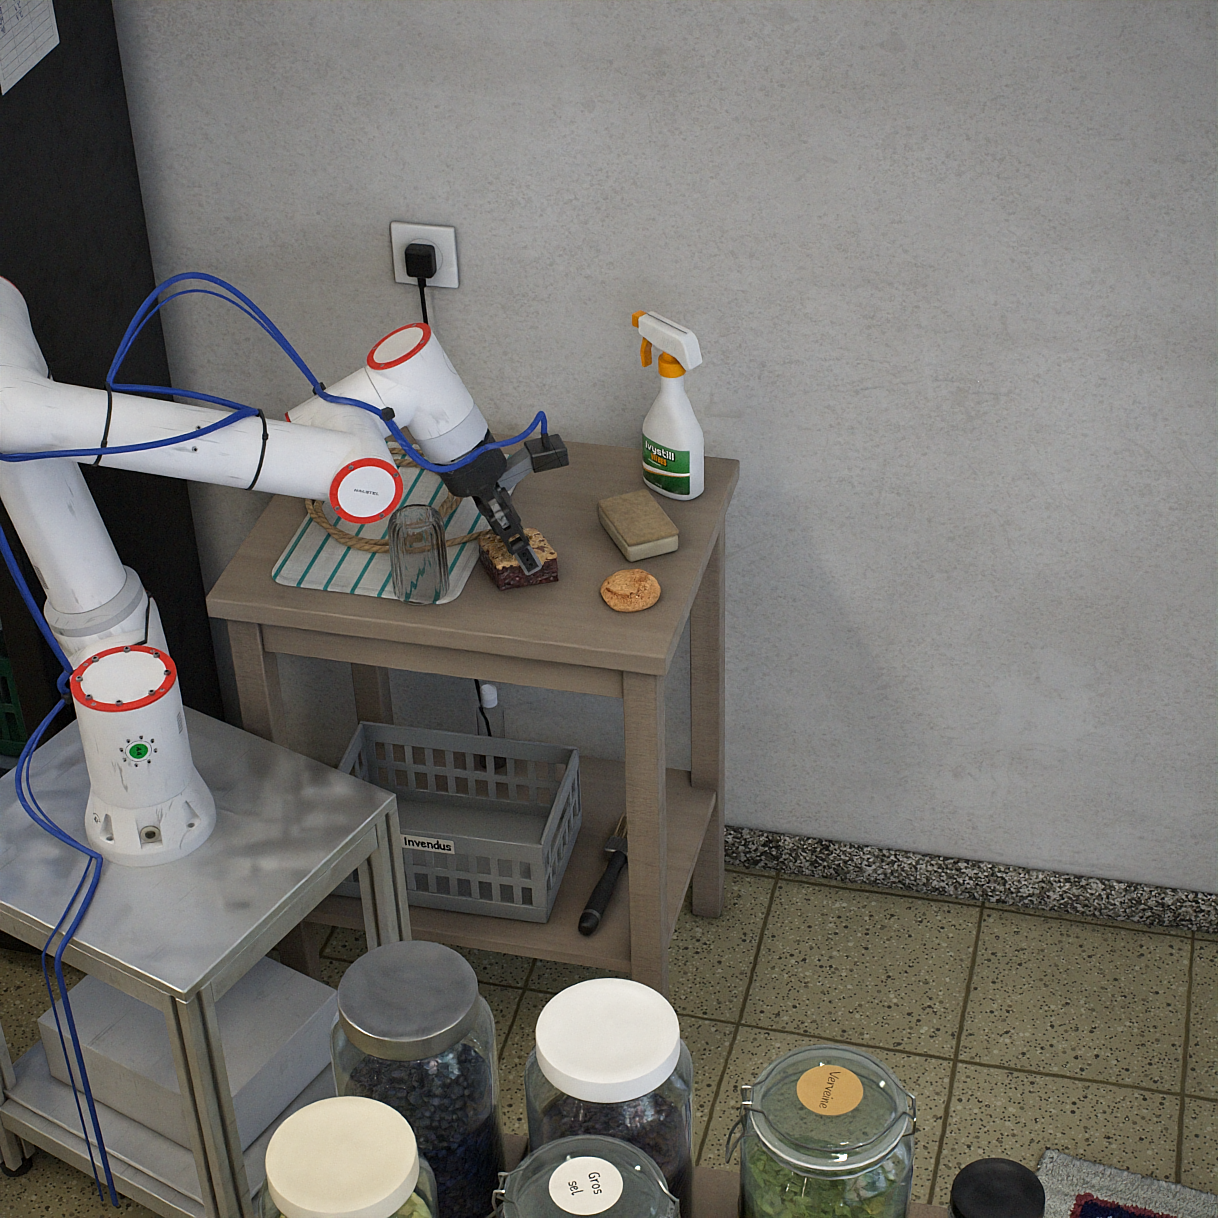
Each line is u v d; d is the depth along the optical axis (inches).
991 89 100.76
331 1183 63.26
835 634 120.39
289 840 101.77
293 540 107.24
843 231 106.64
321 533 107.65
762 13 101.34
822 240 107.18
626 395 114.92
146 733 97.34
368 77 108.03
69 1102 110.20
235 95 110.36
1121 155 101.03
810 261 107.98
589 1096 66.42
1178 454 109.09
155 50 109.97
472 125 108.18
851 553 117.14
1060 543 113.67
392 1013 68.50
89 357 110.44
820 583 118.72
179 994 94.53
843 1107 64.91
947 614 117.87
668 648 99.85
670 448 107.60
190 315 118.64
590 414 116.12
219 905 98.46
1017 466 111.70
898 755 124.09
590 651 100.11
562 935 113.61
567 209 109.57
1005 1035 119.96
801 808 128.02
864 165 104.42
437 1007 68.66
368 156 110.54
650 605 102.13
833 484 114.97
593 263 110.95
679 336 104.48
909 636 119.28
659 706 102.44
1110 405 108.47
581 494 109.96
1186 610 114.11
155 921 97.75
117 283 112.45
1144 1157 112.94
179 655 125.86
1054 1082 117.18
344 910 115.51
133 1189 106.89
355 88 108.55
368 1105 65.53
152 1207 106.77
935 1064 118.47
